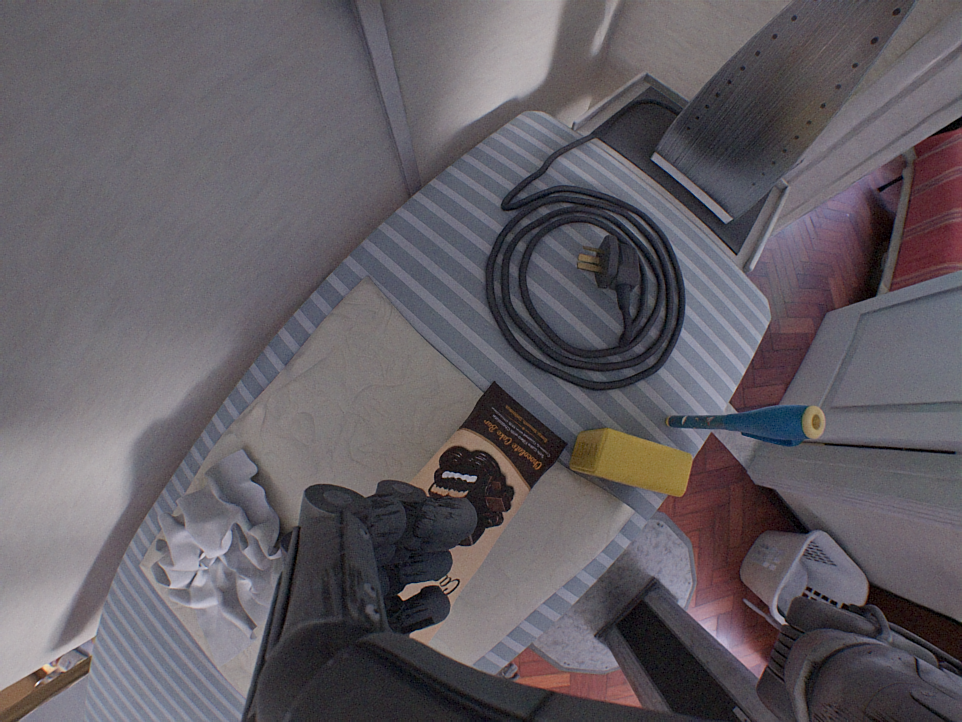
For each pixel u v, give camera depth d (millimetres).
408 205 287
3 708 524
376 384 258
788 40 130
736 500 1079
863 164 244
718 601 1007
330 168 224
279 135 167
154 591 219
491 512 199
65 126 76
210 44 98
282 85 142
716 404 262
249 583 217
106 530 228
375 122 222
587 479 251
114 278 132
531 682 954
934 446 481
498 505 203
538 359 260
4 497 123
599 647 759
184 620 214
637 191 295
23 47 53
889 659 86
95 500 199
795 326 1207
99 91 78
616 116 317
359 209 292
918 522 491
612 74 411
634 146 316
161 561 186
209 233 174
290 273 275
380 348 263
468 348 266
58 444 146
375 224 331
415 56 194
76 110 75
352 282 274
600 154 302
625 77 400
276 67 131
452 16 183
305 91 156
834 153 259
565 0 239
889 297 877
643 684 526
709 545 1050
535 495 246
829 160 269
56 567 187
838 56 117
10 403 108
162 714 194
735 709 353
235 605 207
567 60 335
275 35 117
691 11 261
